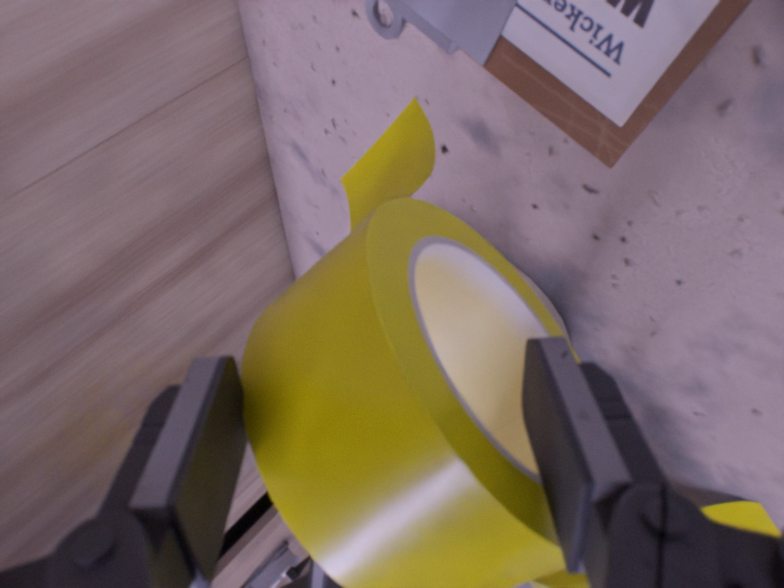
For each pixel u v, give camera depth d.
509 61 0.215
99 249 0.360
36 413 0.407
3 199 0.292
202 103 0.352
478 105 0.245
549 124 0.225
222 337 0.539
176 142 0.355
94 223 0.345
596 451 0.085
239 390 0.117
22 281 0.330
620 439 0.092
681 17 0.162
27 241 0.317
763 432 0.252
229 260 0.473
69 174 0.312
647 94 0.185
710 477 0.301
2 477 0.421
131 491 0.090
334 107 0.323
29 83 0.267
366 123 0.311
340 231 0.423
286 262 0.545
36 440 0.425
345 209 0.395
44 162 0.296
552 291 0.292
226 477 0.106
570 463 0.087
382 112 0.295
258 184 0.441
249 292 0.527
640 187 0.214
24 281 0.332
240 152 0.404
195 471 0.091
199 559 0.090
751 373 0.235
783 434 0.245
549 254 0.275
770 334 0.216
